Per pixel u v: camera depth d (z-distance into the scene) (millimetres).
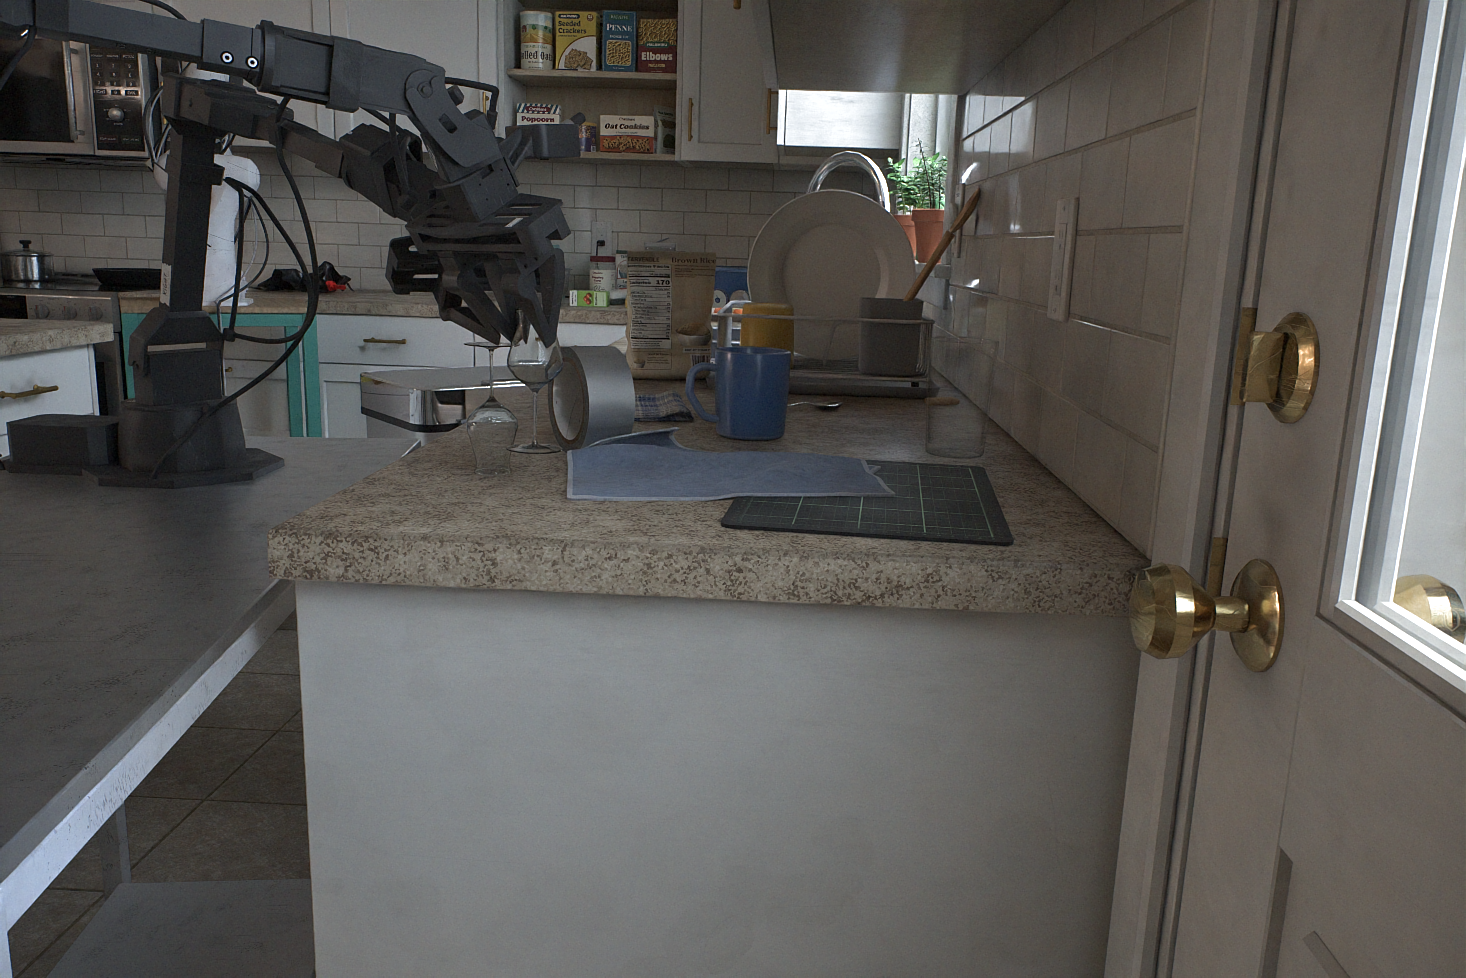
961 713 847
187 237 1267
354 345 3434
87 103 3529
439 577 820
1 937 526
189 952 1397
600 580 816
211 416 1302
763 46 1454
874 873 878
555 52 3823
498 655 852
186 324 1298
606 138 3655
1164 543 753
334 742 873
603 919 896
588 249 3958
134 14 704
